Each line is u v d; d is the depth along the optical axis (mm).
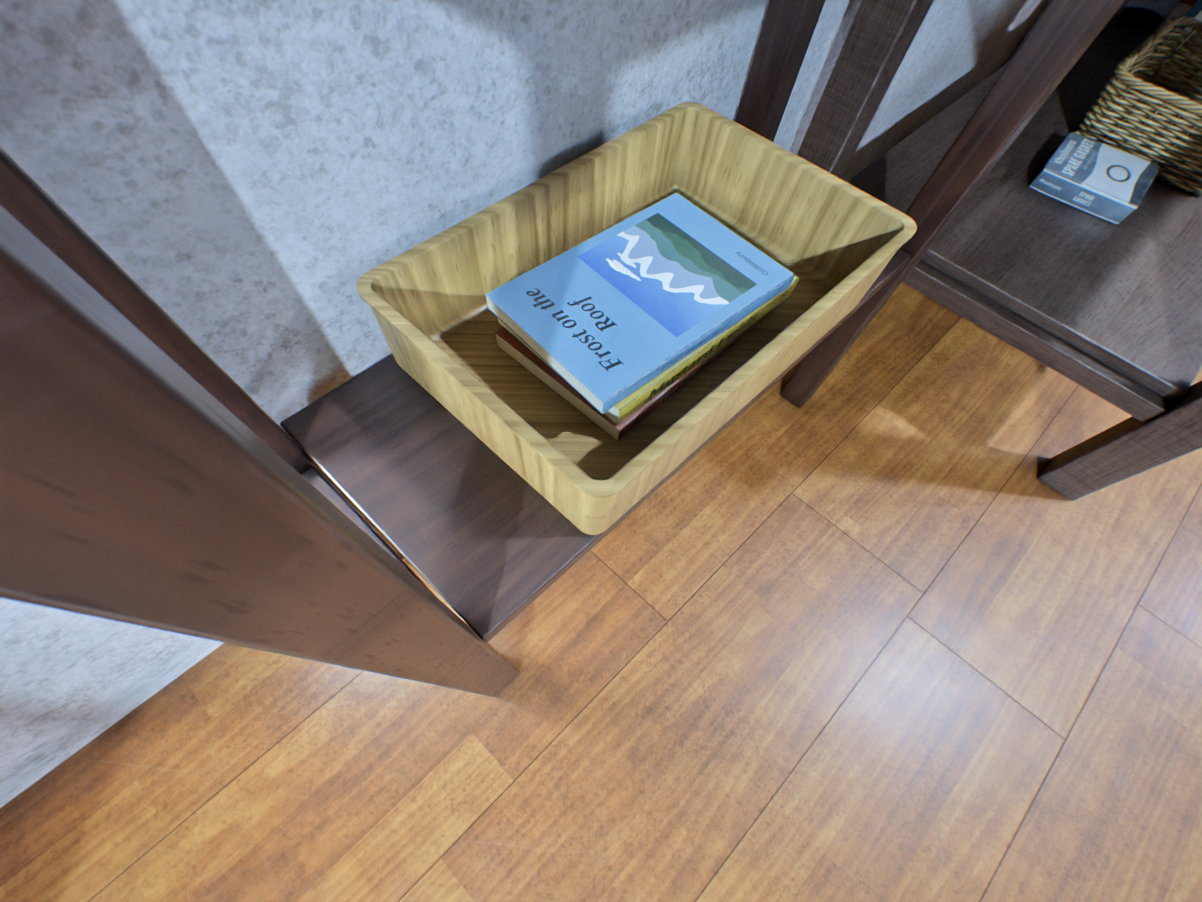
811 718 596
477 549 366
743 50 524
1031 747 593
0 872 500
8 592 71
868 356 843
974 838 550
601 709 589
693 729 585
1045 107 844
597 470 392
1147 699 623
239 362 368
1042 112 837
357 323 418
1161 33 773
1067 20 355
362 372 429
